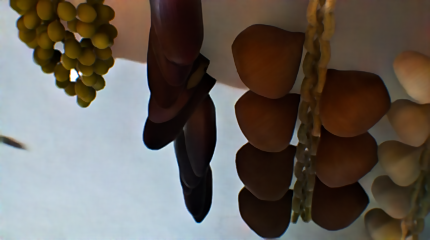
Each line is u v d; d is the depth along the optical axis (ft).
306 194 2.586
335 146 2.152
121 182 4.046
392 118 1.995
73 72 3.494
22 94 3.726
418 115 1.968
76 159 4.007
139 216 4.245
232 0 2.913
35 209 4.517
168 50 1.866
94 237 4.562
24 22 2.031
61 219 4.516
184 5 1.873
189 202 2.637
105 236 4.516
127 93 3.494
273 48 1.895
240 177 2.329
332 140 2.172
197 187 2.601
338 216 2.309
